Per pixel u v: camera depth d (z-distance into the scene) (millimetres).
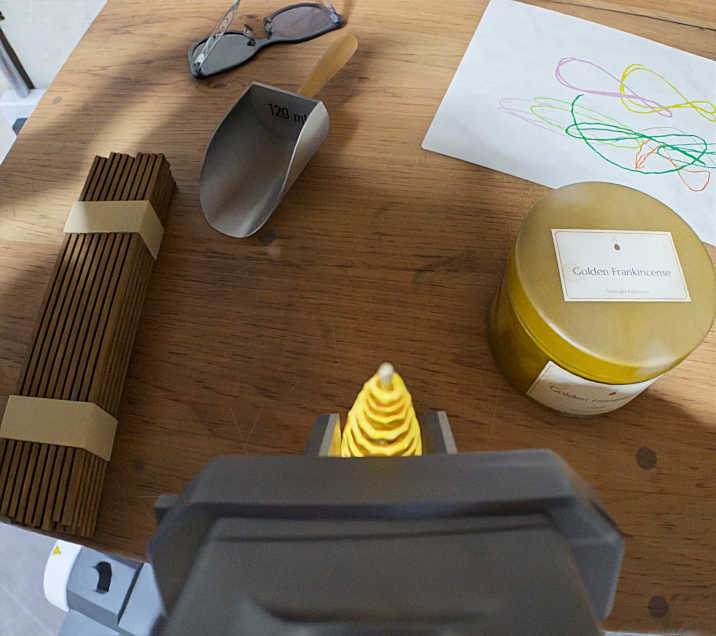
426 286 331
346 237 349
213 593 101
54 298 302
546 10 457
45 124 415
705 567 250
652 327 231
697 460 276
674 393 294
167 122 405
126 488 283
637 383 246
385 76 418
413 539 114
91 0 549
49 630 989
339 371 309
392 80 415
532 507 120
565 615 90
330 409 299
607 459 280
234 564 109
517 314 258
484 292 328
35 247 358
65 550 880
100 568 837
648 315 233
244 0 477
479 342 314
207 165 354
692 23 446
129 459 290
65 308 299
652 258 246
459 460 140
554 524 117
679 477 273
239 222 357
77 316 296
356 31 447
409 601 97
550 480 127
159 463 288
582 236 253
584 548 123
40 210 372
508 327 275
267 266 342
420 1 466
